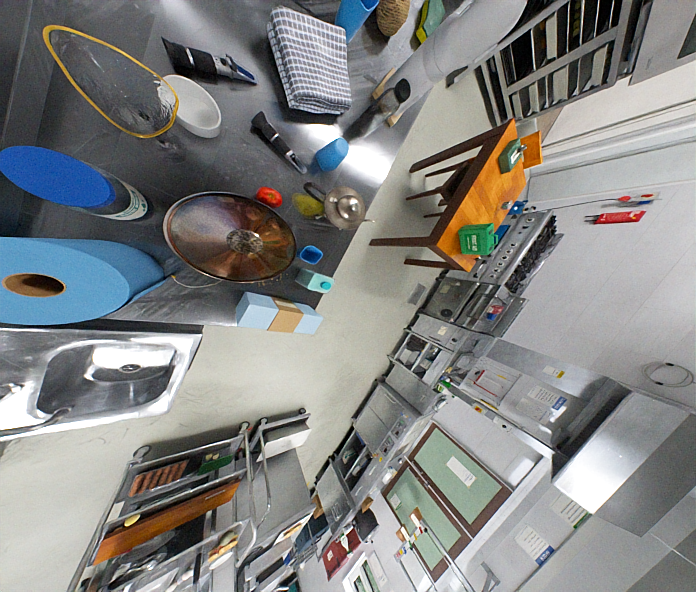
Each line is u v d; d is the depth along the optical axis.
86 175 0.258
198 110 0.370
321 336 1.965
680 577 1.238
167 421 1.447
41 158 0.235
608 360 1.791
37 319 0.259
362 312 2.162
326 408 2.622
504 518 1.923
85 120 0.313
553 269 2.295
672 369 1.547
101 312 0.291
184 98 0.355
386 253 1.966
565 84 1.508
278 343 1.704
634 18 1.172
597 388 1.786
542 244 2.129
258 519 1.502
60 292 0.260
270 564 1.406
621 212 1.998
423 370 2.758
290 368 1.918
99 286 0.278
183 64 0.332
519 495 1.898
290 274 0.628
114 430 1.272
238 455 1.944
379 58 0.504
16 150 0.225
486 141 1.164
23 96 0.265
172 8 0.313
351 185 0.612
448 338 2.292
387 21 0.453
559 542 1.682
